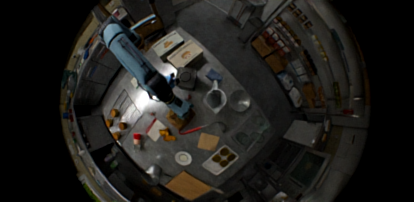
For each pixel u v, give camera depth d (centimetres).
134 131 54.7
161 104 59.0
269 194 122.7
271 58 140.4
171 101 37.4
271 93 174.3
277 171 161.7
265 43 119.4
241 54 164.8
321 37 52.5
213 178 63.9
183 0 121.2
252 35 125.2
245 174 164.9
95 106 108.0
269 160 149.8
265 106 171.4
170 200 121.1
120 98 50.9
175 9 135.3
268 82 173.5
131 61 21.4
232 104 61.5
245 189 124.5
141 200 66.5
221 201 128.9
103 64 73.8
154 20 50.0
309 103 129.3
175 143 60.1
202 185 60.2
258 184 135.4
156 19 50.3
